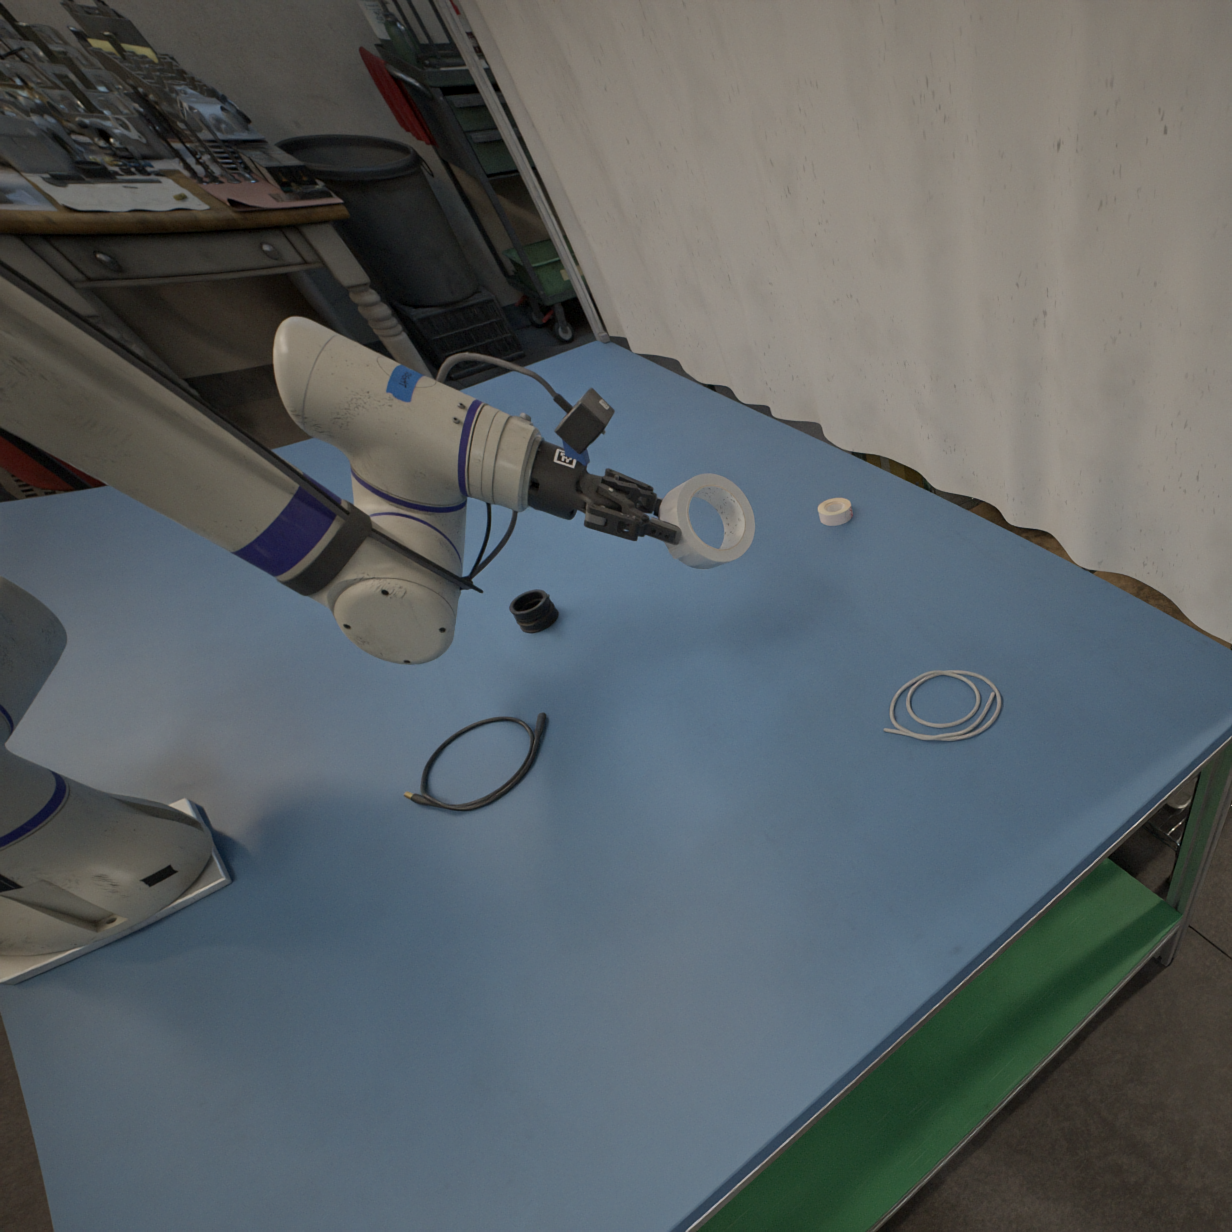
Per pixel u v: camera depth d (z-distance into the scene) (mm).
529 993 717
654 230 1249
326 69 2984
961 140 751
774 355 1241
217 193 2194
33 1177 1393
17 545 1179
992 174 746
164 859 768
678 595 1051
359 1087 667
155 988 732
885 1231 1310
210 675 1007
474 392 1501
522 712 935
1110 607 996
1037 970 1316
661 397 1436
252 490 573
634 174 1192
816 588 1041
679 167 1096
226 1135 646
